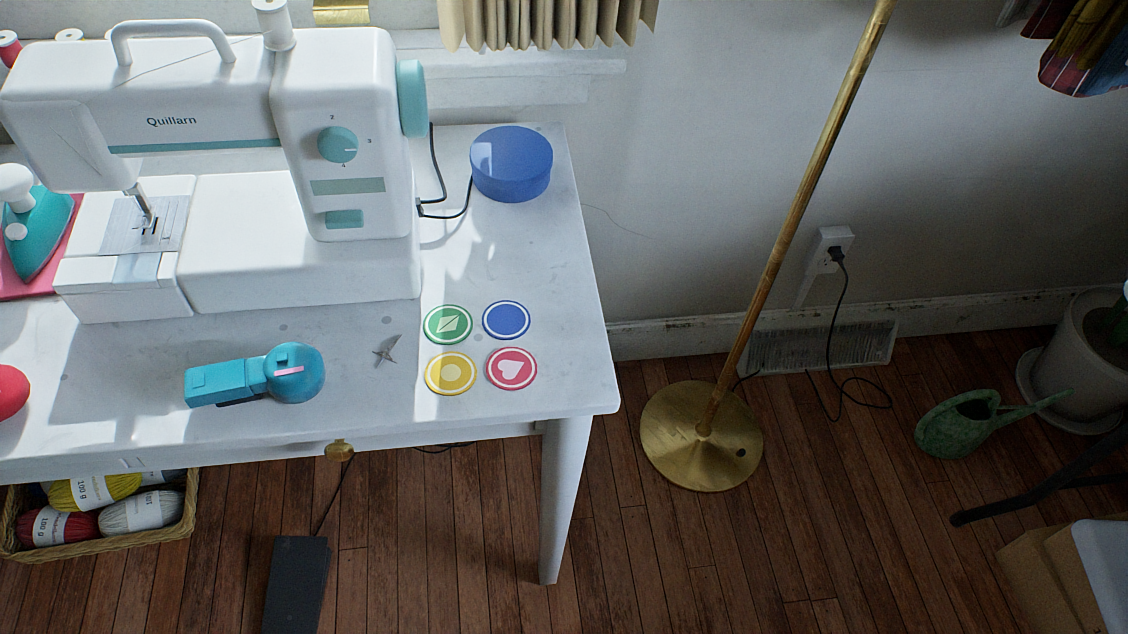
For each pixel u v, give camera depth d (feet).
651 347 5.791
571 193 3.464
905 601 4.898
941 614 4.862
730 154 4.350
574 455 3.291
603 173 4.330
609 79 3.815
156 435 2.615
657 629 4.696
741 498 5.259
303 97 2.314
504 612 4.699
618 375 5.805
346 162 2.516
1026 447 5.651
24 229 2.908
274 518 4.962
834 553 5.063
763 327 5.657
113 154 2.406
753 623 4.754
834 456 5.503
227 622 4.558
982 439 5.354
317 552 4.645
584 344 2.963
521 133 3.461
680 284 5.285
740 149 4.330
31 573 4.652
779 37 3.755
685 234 4.862
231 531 4.892
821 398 5.797
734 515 5.180
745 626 4.740
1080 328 5.444
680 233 4.847
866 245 5.225
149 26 2.236
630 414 5.606
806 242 5.104
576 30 3.314
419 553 4.886
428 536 4.957
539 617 4.694
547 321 3.018
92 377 2.735
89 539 4.626
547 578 4.710
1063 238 5.490
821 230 4.970
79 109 2.256
